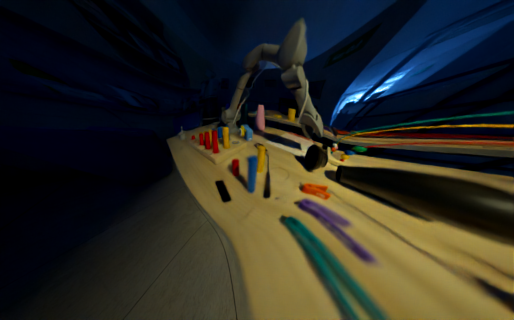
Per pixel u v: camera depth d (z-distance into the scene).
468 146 0.424
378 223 0.171
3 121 0.938
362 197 0.209
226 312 0.450
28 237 0.770
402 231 0.171
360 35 1.386
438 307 0.128
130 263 0.572
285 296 0.101
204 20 1.619
